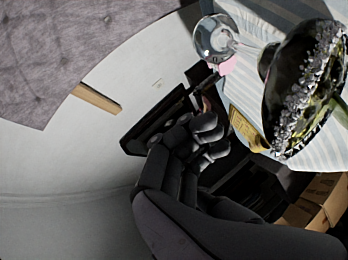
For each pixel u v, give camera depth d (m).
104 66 0.596
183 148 0.101
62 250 0.597
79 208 1.208
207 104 1.079
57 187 0.949
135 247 1.388
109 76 0.663
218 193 2.148
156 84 0.952
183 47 0.840
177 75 1.039
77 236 0.886
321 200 0.559
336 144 0.122
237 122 0.543
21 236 0.300
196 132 0.092
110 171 1.500
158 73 0.896
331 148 0.136
